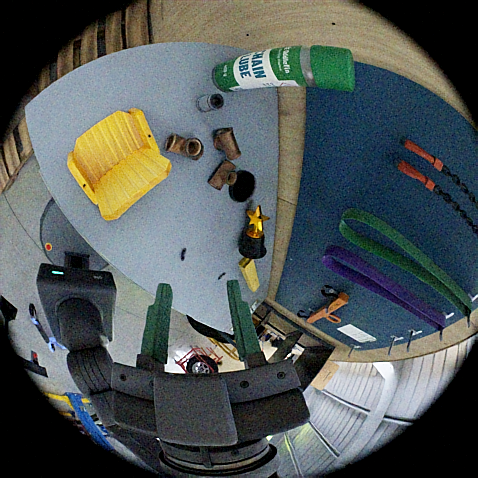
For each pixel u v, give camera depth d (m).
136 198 0.114
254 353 0.076
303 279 0.763
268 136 0.346
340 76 0.075
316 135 0.305
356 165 0.278
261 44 0.183
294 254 0.688
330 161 0.325
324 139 0.297
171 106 0.152
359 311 0.558
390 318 0.402
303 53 0.073
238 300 0.115
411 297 0.249
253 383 0.052
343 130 0.247
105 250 0.170
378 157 0.222
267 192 0.473
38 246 0.320
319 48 0.059
